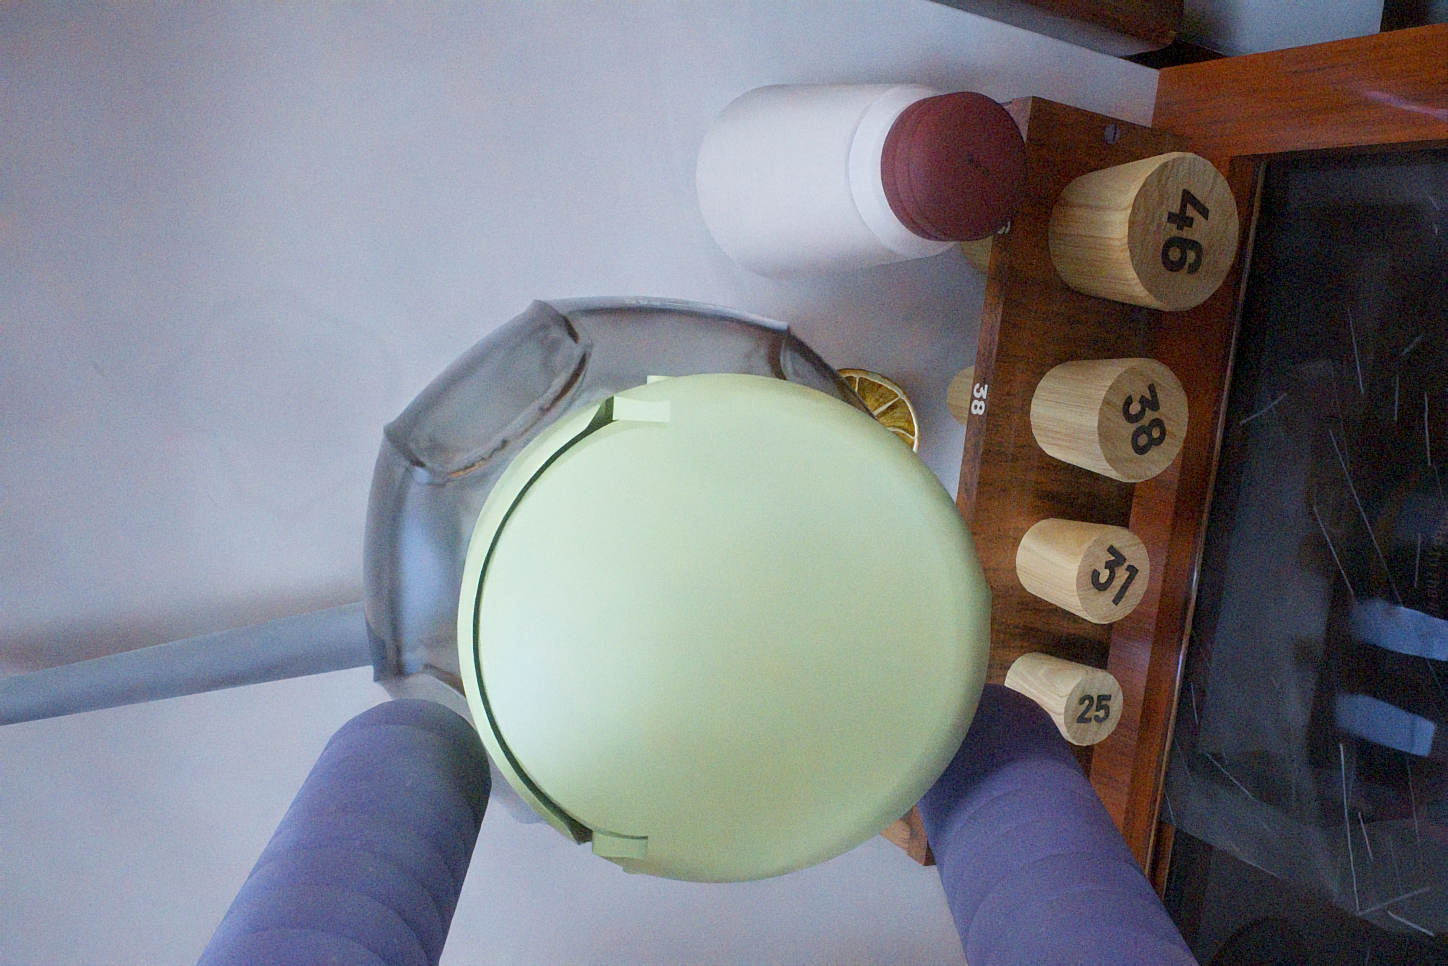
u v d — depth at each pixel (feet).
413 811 0.400
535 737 0.390
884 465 0.401
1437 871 2.149
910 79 1.548
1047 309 1.419
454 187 1.316
